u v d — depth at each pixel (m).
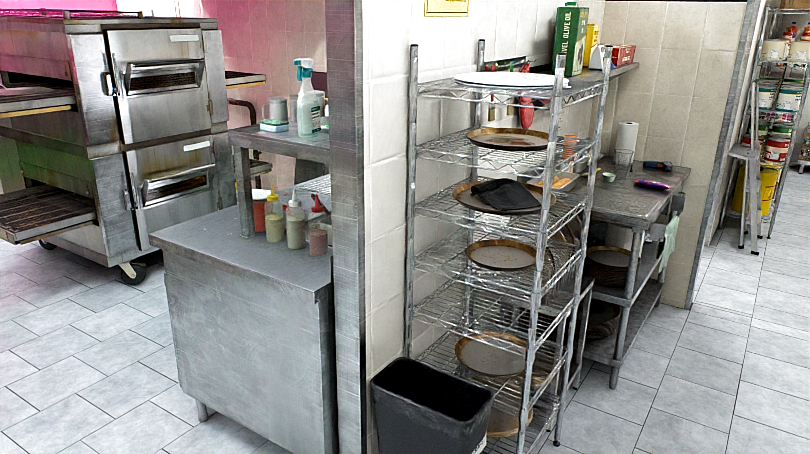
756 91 4.518
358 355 1.926
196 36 3.770
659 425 2.615
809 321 3.522
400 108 1.828
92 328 3.318
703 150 3.329
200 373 2.415
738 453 2.457
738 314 3.592
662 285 3.568
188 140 3.884
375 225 1.846
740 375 2.988
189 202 3.993
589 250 2.937
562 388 2.380
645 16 3.295
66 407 2.668
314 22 4.598
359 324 1.884
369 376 2.010
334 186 1.767
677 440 2.526
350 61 1.600
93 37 3.228
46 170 3.697
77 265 4.108
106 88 3.335
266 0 4.806
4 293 3.698
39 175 3.769
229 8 5.063
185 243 2.187
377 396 1.964
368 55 1.639
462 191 2.114
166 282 2.386
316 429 2.085
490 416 2.260
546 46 2.759
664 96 3.360
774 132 5.256
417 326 2.235
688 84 3.274
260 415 2.259
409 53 1.809
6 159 3.978
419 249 2.122
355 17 1.555
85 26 3.209
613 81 3.490
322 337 1.943
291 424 2.162
